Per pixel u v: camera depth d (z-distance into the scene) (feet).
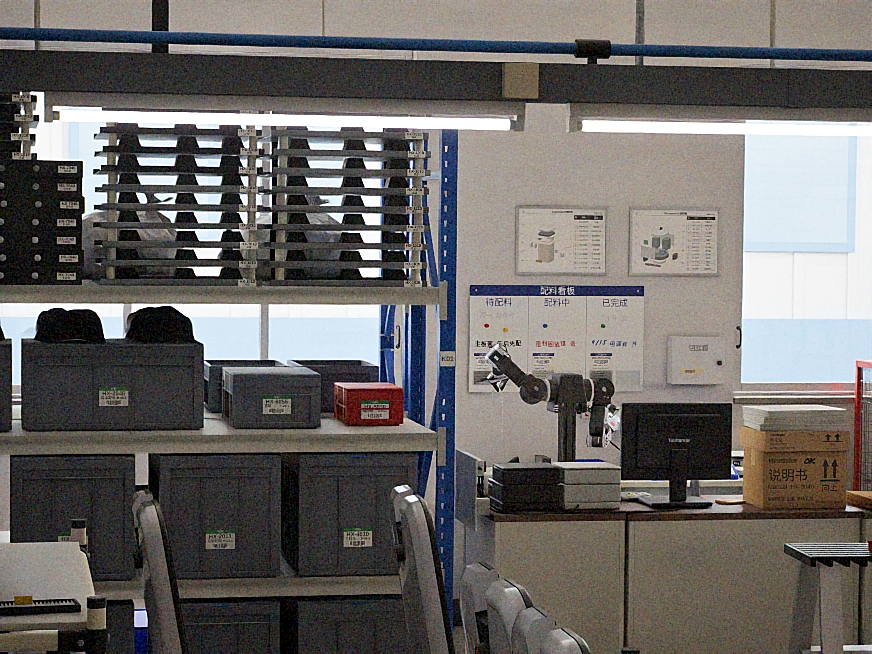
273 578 24.394
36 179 23.846
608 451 34.726
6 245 23.798
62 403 24.426
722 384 35.021
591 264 34.532
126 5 33.062
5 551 13.557
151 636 20.437
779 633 25.190
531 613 14.373
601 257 34.557
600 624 24.866
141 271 26.480
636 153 34.601
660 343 34.806
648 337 34.766
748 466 25.898
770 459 25.336
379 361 28.632
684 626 24.979
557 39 34.291
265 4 33.441
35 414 24.375
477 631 16.112
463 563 34.119
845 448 25.463
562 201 34.417
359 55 34.096
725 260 34.942
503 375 32.216
